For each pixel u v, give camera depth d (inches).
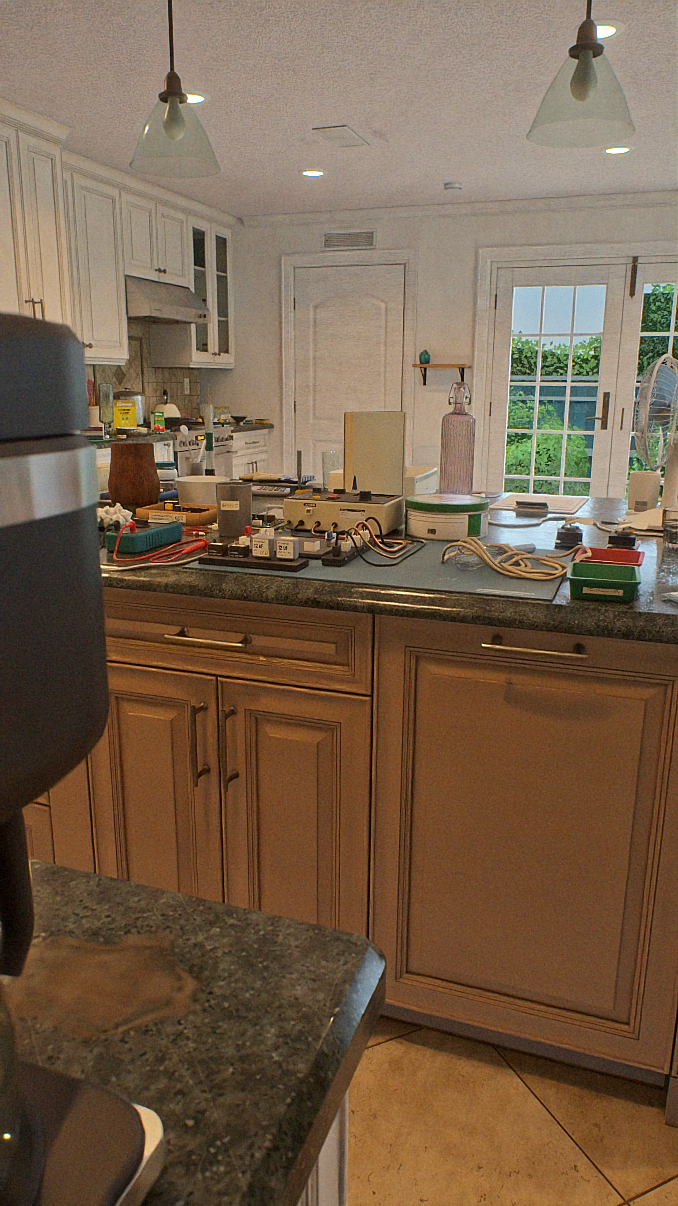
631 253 220.04
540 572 58.35
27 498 9.57
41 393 9.72
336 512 74.19
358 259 243.75
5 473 9.20
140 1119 13.97
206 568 60.45
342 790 60.38
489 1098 59.98
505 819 56.72
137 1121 13.88
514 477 244.55
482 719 55.61
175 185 211.80
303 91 141.94
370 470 87.01
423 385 246.48
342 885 62.28
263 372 262.25
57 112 154.05
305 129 163.54
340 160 186.47
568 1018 58.66
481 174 198.03
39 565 9.90
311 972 19.49
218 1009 18.31
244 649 60.85
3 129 149.18
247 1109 15.80
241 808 63.79
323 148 176.89
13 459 9.30
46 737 10.31
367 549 66.87
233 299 258.04
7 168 151.37
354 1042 18.30
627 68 130.16
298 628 59.05
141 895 22.34
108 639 64.44
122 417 209.32
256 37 119.59
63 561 10.31
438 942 60.70
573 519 70.06
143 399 218.48
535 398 237.51
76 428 10.54
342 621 57.38
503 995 60.31
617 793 53.71
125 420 209.87
